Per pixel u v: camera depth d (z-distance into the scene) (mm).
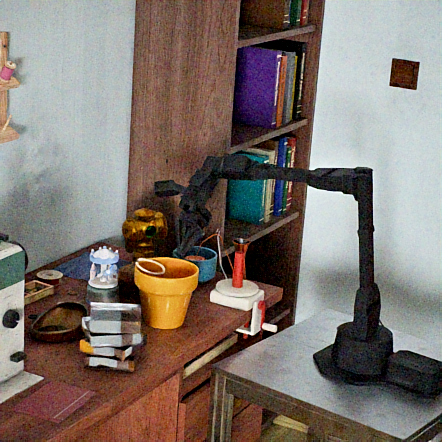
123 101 3043
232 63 2874
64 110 2815
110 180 3068
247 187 3309
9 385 2205
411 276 3397
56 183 2849
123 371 2300
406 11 3207
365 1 3259
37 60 2678
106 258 2599
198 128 2968
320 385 2440
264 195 3309
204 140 2968
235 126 3228
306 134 3413
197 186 2565
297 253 3526
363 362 2479
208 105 2937
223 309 2653
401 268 3407
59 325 2484
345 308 3530
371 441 2284
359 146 3376
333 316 2819
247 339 2819
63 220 2911
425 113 3252
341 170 2472
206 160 2569
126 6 2960
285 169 2513
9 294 2167
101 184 3033
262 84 3204
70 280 2766
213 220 3014
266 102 3211
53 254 2902
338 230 3477
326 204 3475
